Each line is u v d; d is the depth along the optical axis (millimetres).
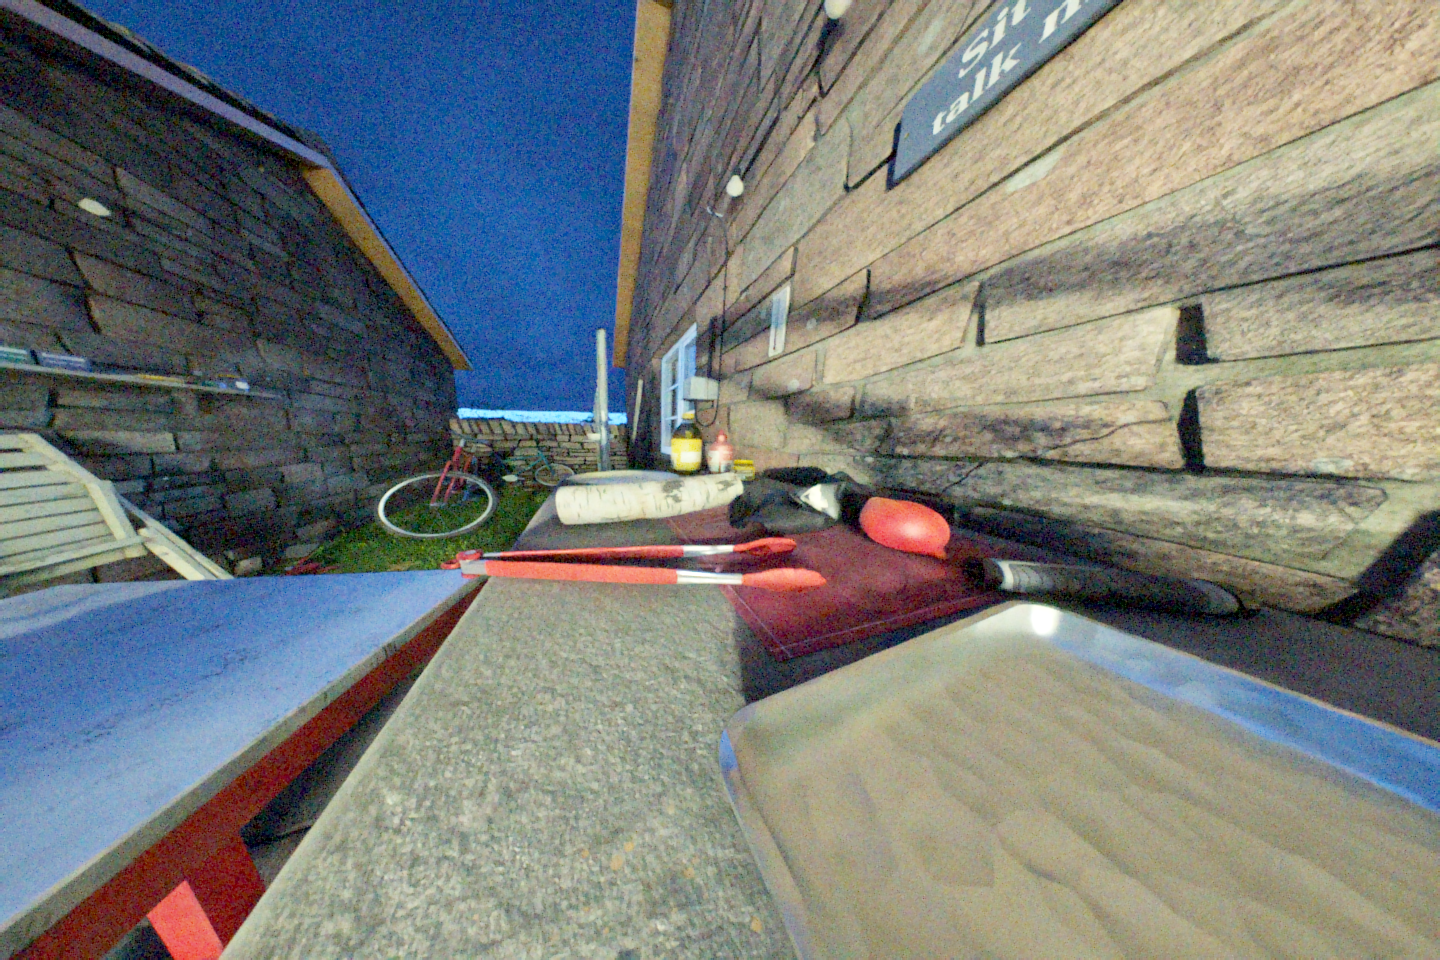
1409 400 177
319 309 1810
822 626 175
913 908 71
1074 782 97
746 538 323
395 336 2510
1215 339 230
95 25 922
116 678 151
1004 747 108
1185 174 242
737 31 882
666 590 214
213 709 135
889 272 474
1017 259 343
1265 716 116
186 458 1192
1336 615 202
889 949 65
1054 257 311
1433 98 171
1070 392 299
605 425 1558
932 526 264
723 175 1043
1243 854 81
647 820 86
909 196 441
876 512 290
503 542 1815
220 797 114
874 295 500
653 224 2071
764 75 776
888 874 76
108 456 1005
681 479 397
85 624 191
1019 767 101
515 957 63
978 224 369
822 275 612
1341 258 193
